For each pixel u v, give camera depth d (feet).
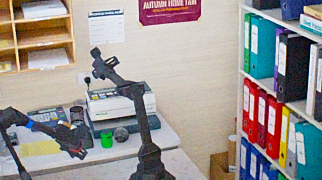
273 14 7.648
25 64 8.341
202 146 10.770
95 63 7.641
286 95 7.220
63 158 7.628
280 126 7.802
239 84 8.845
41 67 8.162
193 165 7.375
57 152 7.807
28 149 7.908
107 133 7.891
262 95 8.142
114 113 8.449
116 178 7.094
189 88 10.273
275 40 8.138
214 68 10.336
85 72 9.428
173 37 9.849
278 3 7.962
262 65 8.185
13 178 7.463
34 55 8.715
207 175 11.033
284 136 7.578
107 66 7.618
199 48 10.098
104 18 9.291
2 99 9.073
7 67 8.154
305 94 7.326
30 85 9.178
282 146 7.671
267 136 8.062
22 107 9.239
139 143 8.048
